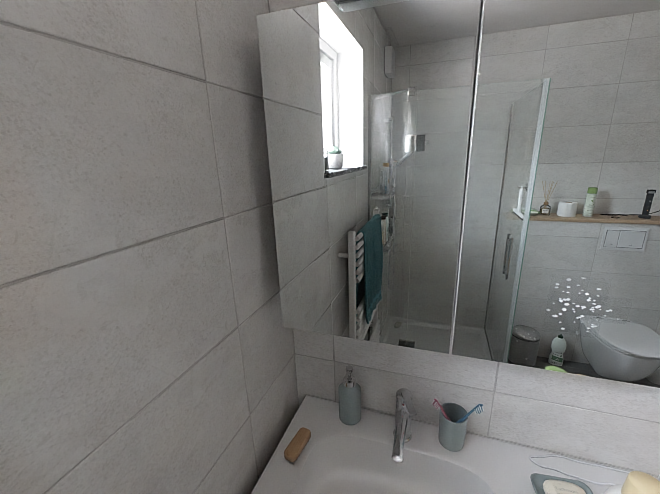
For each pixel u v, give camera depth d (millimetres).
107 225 416
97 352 414
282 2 734
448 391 880
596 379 744
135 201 452
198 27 547
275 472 799
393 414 959
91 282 401
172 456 550
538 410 811
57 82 352
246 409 769
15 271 328
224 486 703
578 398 769
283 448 864
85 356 400
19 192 327
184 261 548
